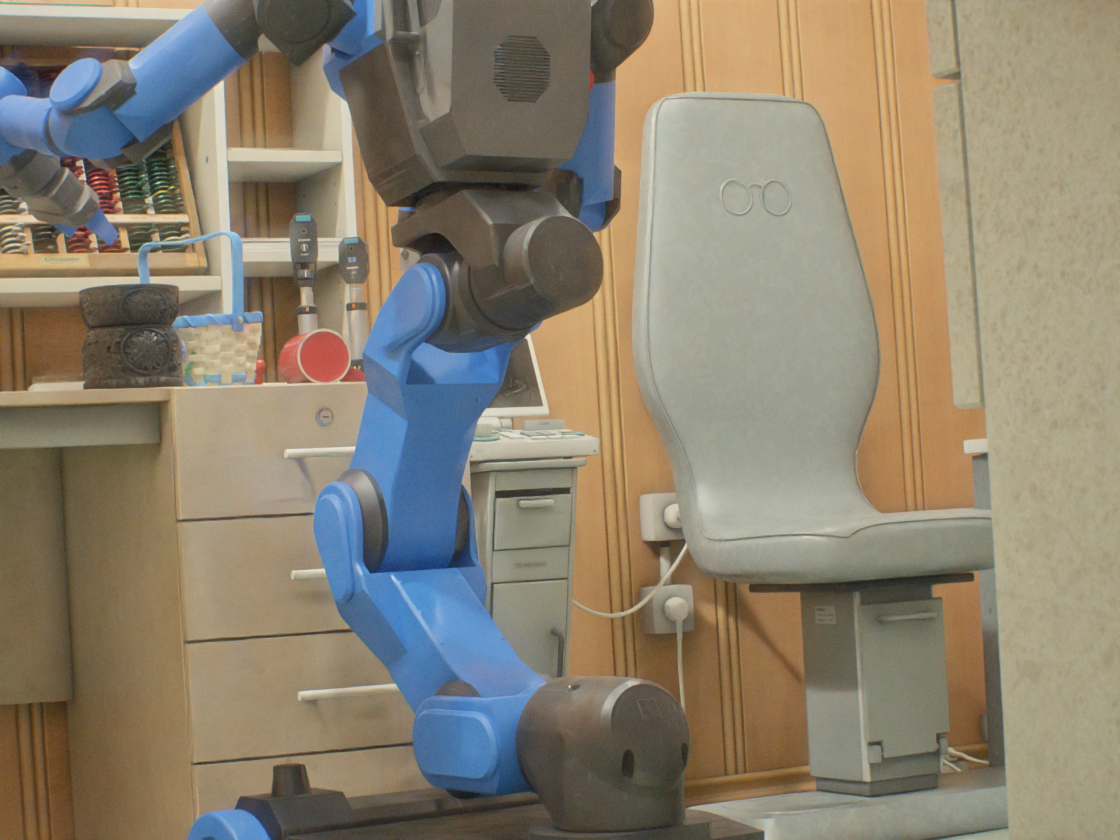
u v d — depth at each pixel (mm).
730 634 4421
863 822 3744
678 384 4138
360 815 3024
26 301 3770
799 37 4581
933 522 3821
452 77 2832
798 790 4446
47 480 3776
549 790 2730
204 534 3272
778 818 3688
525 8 2881
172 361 3325
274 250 3829
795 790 4443
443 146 2876
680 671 4291
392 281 4165
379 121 2949
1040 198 782
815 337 4267
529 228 2801
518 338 2992
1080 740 771
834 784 3958
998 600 809
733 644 4421
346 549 3068
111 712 3586
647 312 4139
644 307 4145
